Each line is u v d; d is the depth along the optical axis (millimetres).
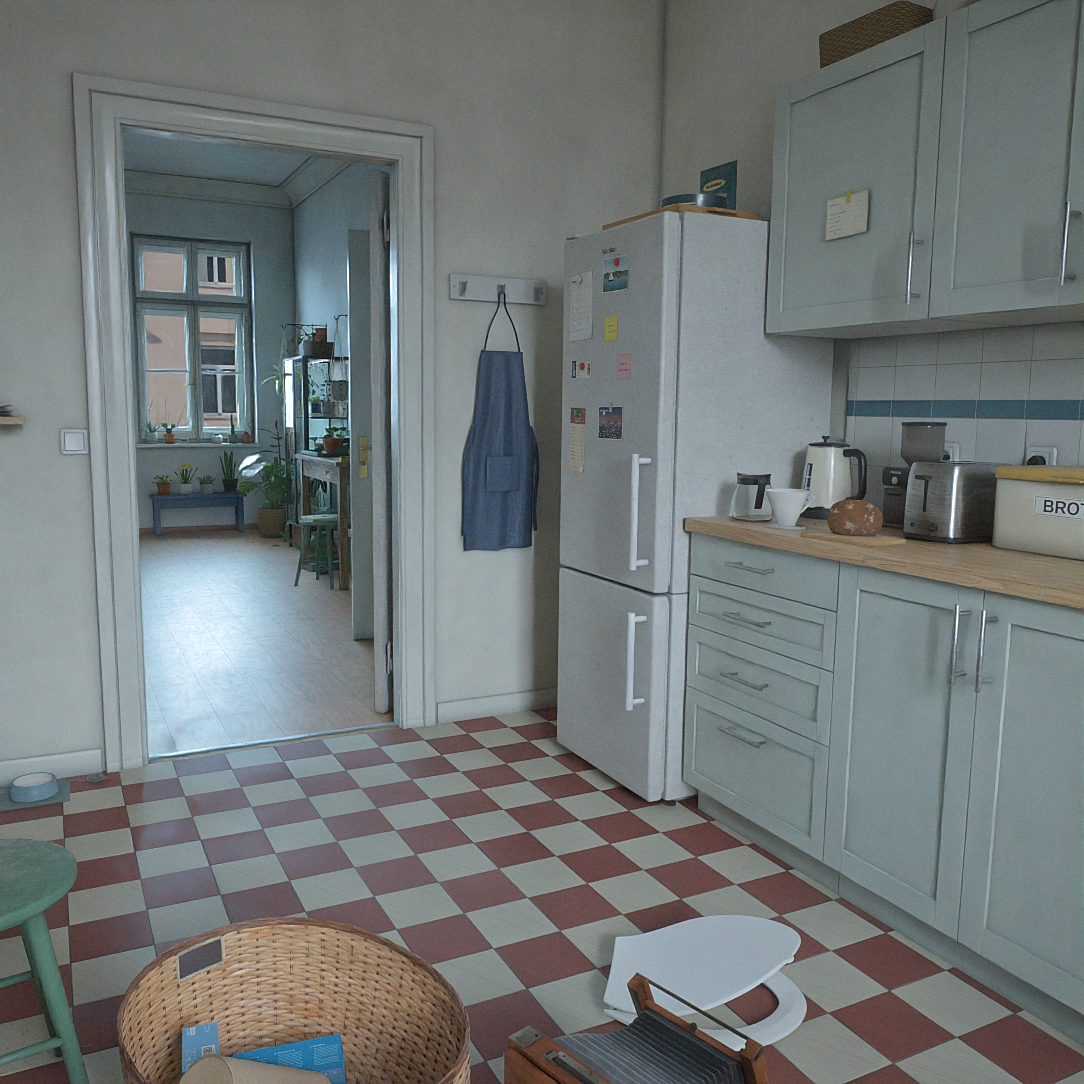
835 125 2592
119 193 3027
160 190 8877
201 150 7921
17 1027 1892
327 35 3262
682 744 2954
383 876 2530
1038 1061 1829
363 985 1746
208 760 3340
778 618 2531
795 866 2597
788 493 2546
